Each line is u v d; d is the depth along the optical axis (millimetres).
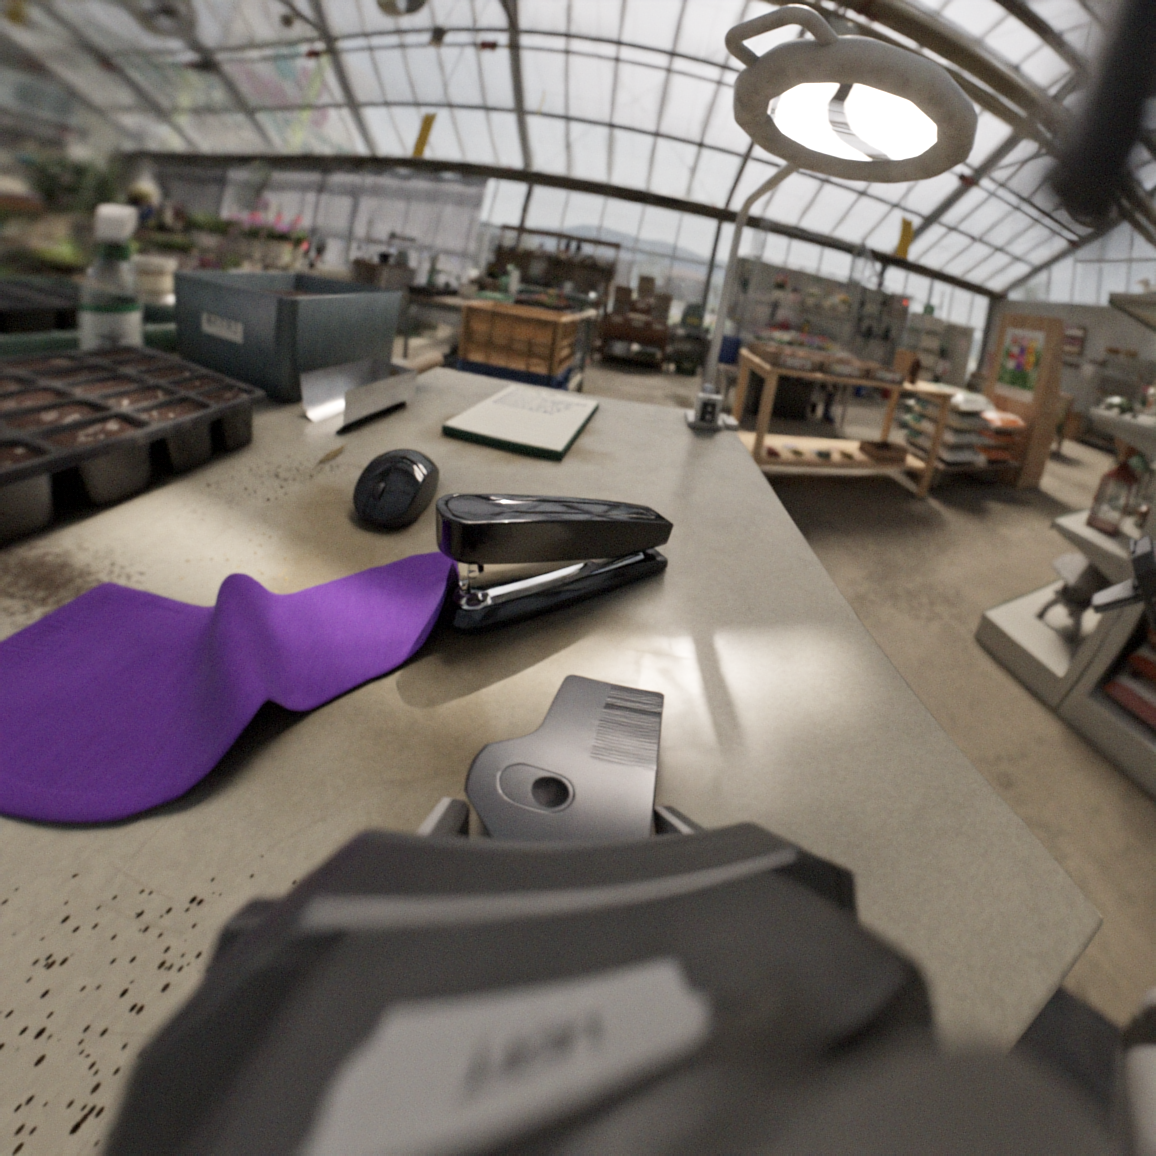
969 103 212
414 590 141
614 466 407
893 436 3929
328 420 252
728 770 107
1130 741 396
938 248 6279
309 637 68
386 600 122
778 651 195
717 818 80
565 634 167
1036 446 2726
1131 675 547
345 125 3139
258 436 157
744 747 122
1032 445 2704
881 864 59
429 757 59
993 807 78
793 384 3891
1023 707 702
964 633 1095
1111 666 657
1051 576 1456
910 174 323
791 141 330
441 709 84
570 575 205
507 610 157
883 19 2036
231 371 178
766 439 2501
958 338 6911
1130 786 305
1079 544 848
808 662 188
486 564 149
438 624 131
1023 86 2233
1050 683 720
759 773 108
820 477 2512
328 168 3329
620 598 212
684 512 347
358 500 169
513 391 524
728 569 274
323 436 224
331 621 84
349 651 78
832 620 231
